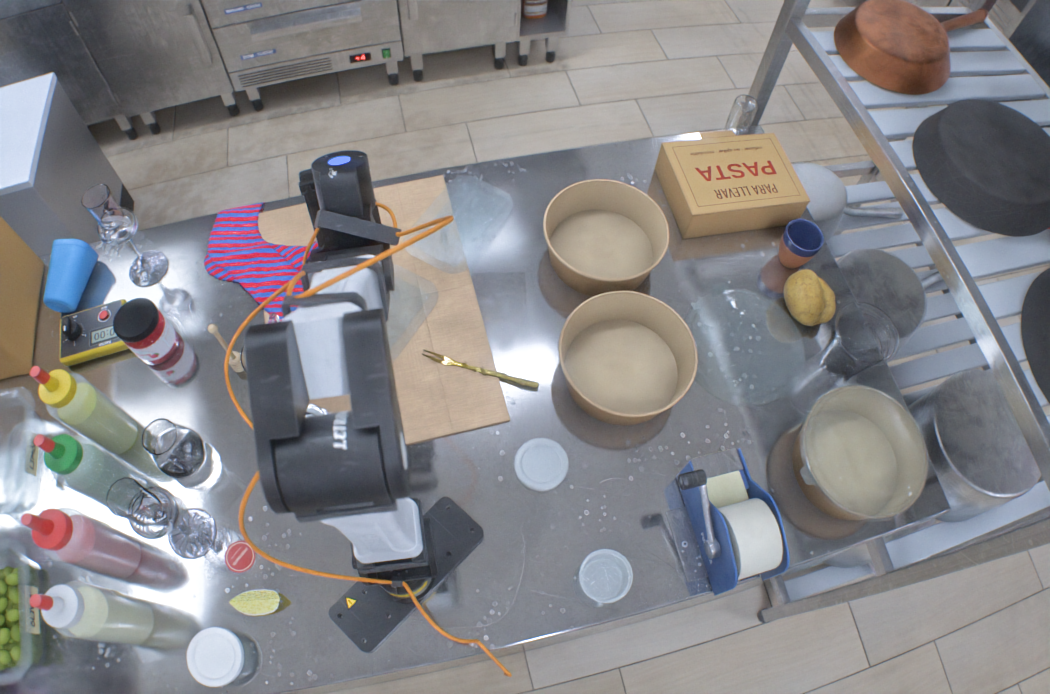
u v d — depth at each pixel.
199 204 2.106
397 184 1.019
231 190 2.133
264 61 2.055
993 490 0.931
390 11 2.013
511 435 0.847
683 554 0.780
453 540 0.776
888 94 0.907
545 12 2.288
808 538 0.792
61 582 0.740
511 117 2.296
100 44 1.810
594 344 0.895
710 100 2.371
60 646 0.705
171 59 1.942
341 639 0.730
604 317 0.906
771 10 2.661
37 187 1.447
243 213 0.990
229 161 2.191
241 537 0.778
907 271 1.140
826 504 0.777
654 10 2.614
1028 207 0.749
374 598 0.743
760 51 2.522
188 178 2.157
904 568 0.966
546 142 2.245
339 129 2.259
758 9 2.658
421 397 0.862
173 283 0.938
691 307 0.937
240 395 0.862
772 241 0.994
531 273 0.955
